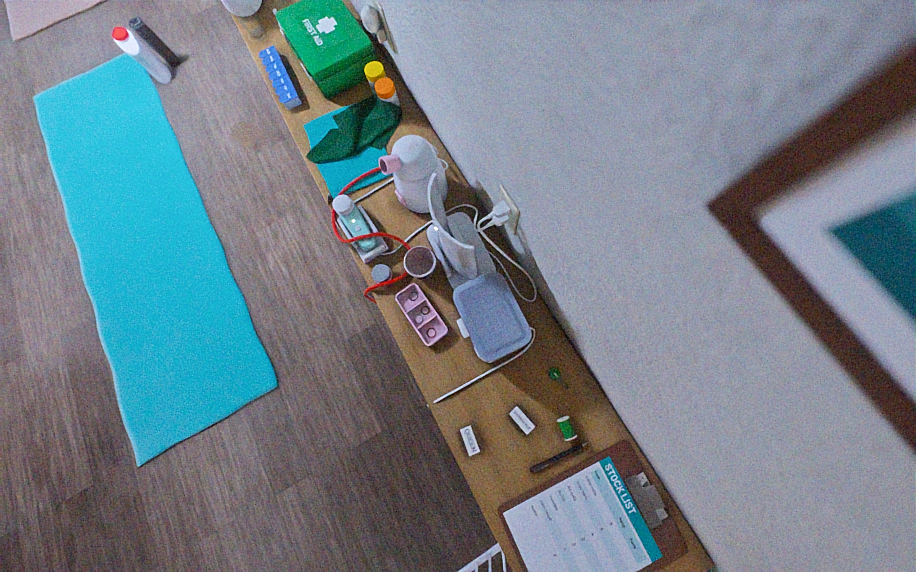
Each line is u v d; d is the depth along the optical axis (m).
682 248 0.304
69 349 1.684
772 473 0.353
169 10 2.230
